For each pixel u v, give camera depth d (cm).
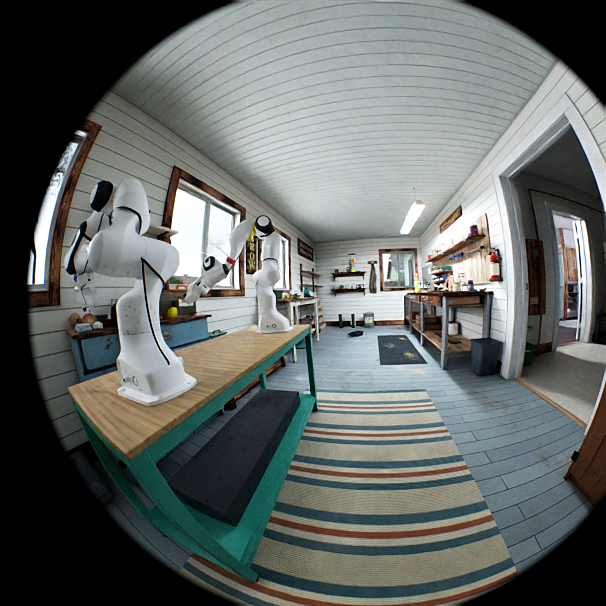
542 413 77.7
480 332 190.5
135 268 26.5
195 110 70.5
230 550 19.6
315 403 121.6
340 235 431.8
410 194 238.0
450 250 241.5
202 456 47.6
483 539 24.5
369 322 442.9
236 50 38.1
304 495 55.4
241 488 38.8
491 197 145.0
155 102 45.4
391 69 64.8
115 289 63.7
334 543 34.3
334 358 239.2
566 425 57.8
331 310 486.9
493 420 88.9
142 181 70.0
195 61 33.2
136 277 28.8
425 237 396.7
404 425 101.8
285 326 100.3
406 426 100.5
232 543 22.3
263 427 72.3
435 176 188.1
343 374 188.2
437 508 44.3
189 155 103.3
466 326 226.7
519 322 129.8
